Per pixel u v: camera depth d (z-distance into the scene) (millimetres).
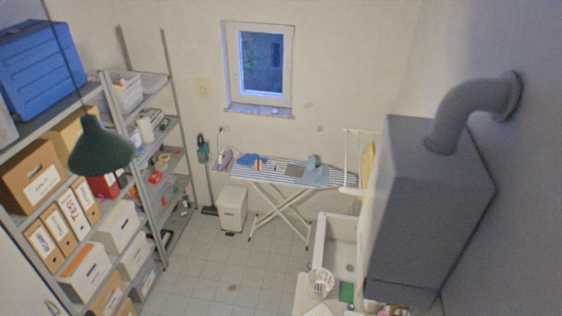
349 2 2297
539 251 770
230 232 3508
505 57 1035
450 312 1199
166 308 2866
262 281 3094
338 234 2717
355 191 1677
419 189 1008
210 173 3531
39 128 1580
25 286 1608
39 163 1616
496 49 1100
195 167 3515
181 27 2609
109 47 2591
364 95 2696
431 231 1107
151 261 2866
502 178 966
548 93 808
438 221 1075
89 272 2123
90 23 2363
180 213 3620
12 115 1544
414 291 1325
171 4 2513
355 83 2647
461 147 1124
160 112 2976
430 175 1002
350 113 2817
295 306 1979
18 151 1576
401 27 2338
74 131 1805
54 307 1810
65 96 1840
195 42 2665
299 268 3215
